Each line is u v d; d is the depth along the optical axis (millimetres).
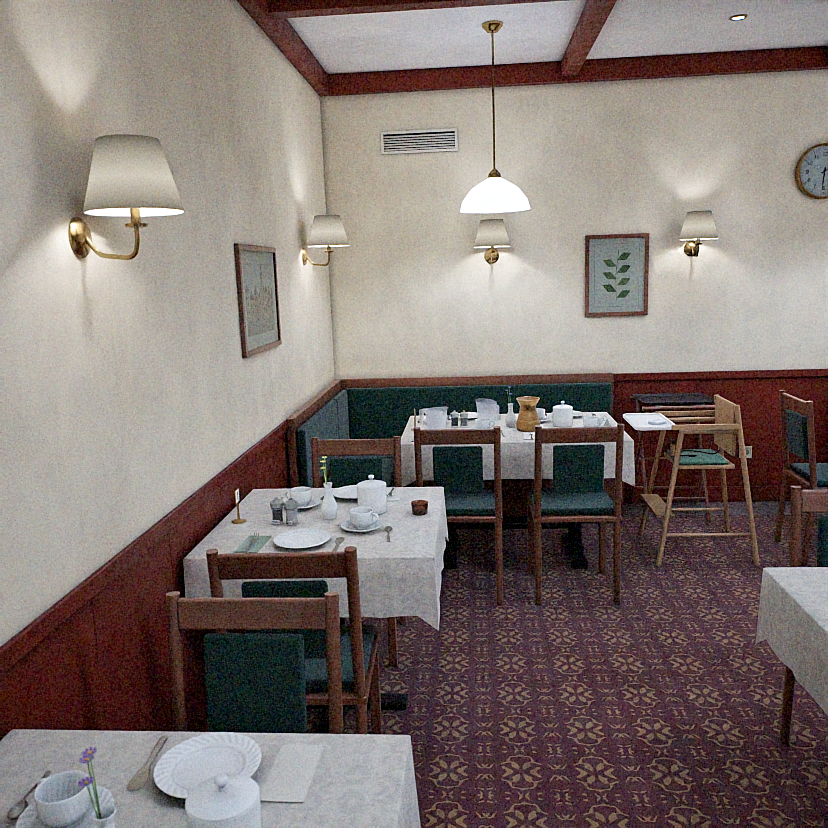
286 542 2572
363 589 2455
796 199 4947
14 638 1601
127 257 1910
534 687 3054
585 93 4928
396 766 1395
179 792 1318
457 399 5254
